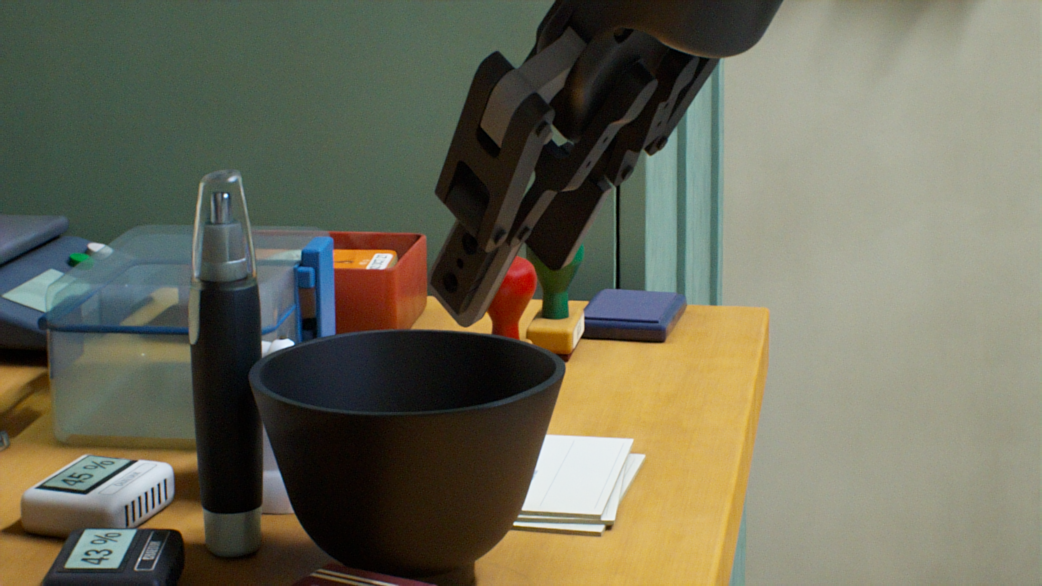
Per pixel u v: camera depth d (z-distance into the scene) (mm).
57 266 1206
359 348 837
